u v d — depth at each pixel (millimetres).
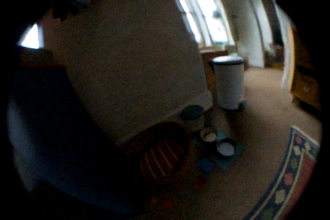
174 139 587
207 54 896
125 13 280
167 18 379
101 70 387
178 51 512
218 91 707
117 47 369
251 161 318
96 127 445
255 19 645
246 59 1378
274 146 281
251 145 384
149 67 492
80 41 254
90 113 445
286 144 225
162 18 370
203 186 341
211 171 385
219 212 206
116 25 303
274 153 256
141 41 405
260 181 212
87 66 340
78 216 146
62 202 84
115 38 340
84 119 356
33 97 78
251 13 598
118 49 377
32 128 66
